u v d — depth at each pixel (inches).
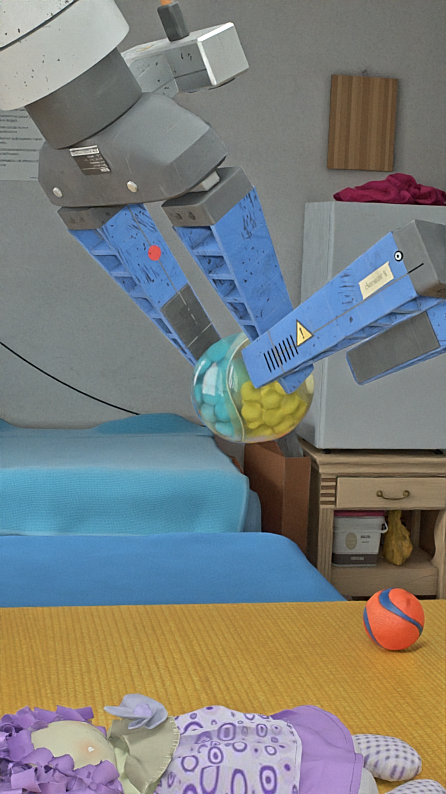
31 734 35.99
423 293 21.56
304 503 164.08
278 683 47.22
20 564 101.70
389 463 165.34
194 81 24.58
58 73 22.76
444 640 53.03
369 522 168.88
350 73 173.65
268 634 52.92
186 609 55.95
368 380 28.32
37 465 145.02
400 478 166.23
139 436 167.67
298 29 171.42
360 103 173.54
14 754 34.26
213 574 100.97
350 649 51.41
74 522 137.64
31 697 44.86
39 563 102.22
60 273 169.80
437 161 177.80
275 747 35.50
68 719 37.26
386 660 50.25
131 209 26.97
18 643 50.56
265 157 172.99
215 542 110.55
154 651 50.24
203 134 23.15
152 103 23.72
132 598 93.60
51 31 22.44
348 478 164.83
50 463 146.51
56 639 51.23
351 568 169.16
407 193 163.06
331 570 167.96
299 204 174.82
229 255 23.80
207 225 23.36
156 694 45.62
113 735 37.07
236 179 23.43
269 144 172.85
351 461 164.07
